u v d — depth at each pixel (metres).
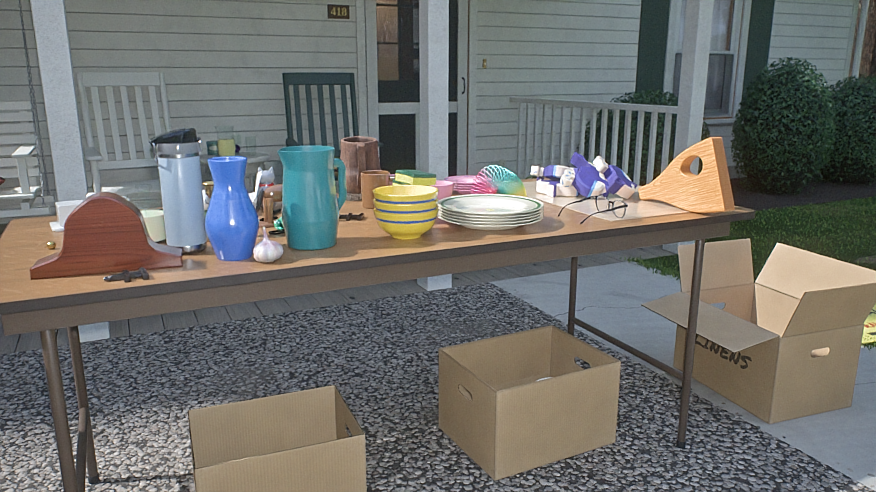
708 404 2.341
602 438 2.067
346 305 3.334
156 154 1.349
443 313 3.222
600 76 6.298
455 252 1.470
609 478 1.914
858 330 2.248
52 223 1.665
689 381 2.013
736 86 7.044
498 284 3.666
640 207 1.896
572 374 1.951
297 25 5.023
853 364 2.278
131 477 1.918
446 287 3.596
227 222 1.328
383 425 2.199
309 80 4.911
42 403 2.346
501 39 5.773
